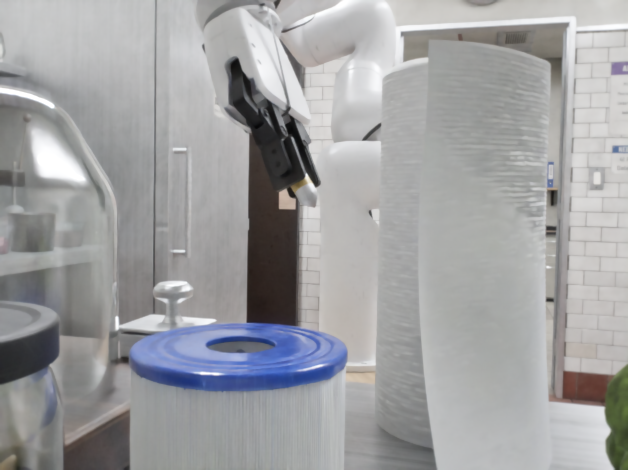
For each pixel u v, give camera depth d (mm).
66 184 2118
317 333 336
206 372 259
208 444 258
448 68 362
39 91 2134
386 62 992
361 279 834
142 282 2051
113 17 2044
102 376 441
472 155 389
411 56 7030
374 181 825
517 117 418
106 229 2082
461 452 356
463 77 370
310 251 3714
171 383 261
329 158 840
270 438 261
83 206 2103
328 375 278
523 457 382
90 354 500
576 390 3336
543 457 400
